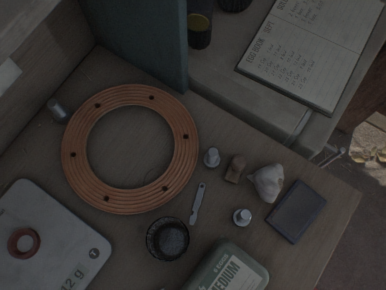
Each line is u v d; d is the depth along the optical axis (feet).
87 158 2.137
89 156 2.141
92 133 2.185
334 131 5.130
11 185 2.085
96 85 2.285
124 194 2.004
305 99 2.210
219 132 2.190
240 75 2.310
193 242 1.990
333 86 2.233
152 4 1.559
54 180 2.095
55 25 1.941
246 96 2.264
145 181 2.095
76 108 2.236
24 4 0.779
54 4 0.843
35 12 0.805
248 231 2.009
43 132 2.187
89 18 2.093
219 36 2.400
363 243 4.655
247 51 2.308
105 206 1.982
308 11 2.404
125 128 2.196
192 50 2.366
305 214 1.991
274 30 2.358
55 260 1.902
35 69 1.996
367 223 4.734
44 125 2.201
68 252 1.915
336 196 2.071
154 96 2.194
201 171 2.114
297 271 1.944
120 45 2.166
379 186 4.887
